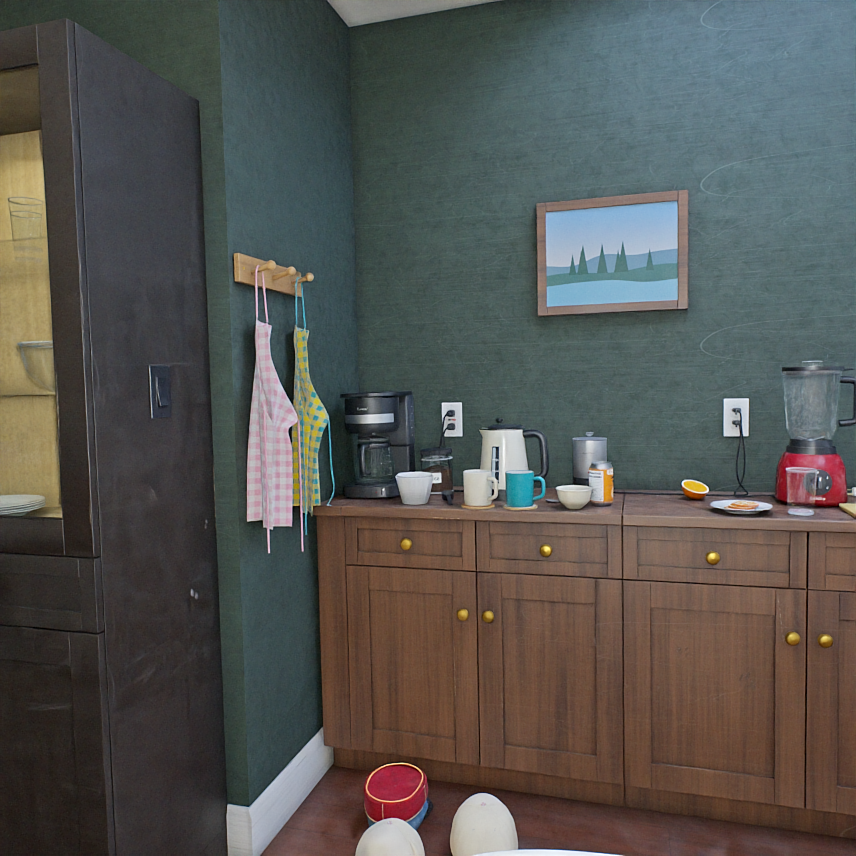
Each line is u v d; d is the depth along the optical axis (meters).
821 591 1.789
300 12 2.127
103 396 1.423
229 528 1.793
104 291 1.427
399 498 2.239
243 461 1.809
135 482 1.513
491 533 2.020
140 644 1.526
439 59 2.402
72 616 1.423
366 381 2.549
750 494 2.165
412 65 2.429
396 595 2.121
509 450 2.166
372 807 1.901
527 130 2.335
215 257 1.755
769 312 2.167
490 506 2.031
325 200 2.291
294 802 2.042
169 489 1.622
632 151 2.248
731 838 1.881
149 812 1.551
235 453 1.775
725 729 1.882
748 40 2.136
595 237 2.277
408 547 2.059
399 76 2.444
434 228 2.444
